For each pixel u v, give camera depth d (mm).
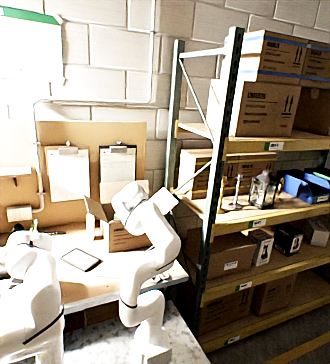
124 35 1434
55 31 1297
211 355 1868
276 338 2037
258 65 1265
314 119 1697
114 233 1363
